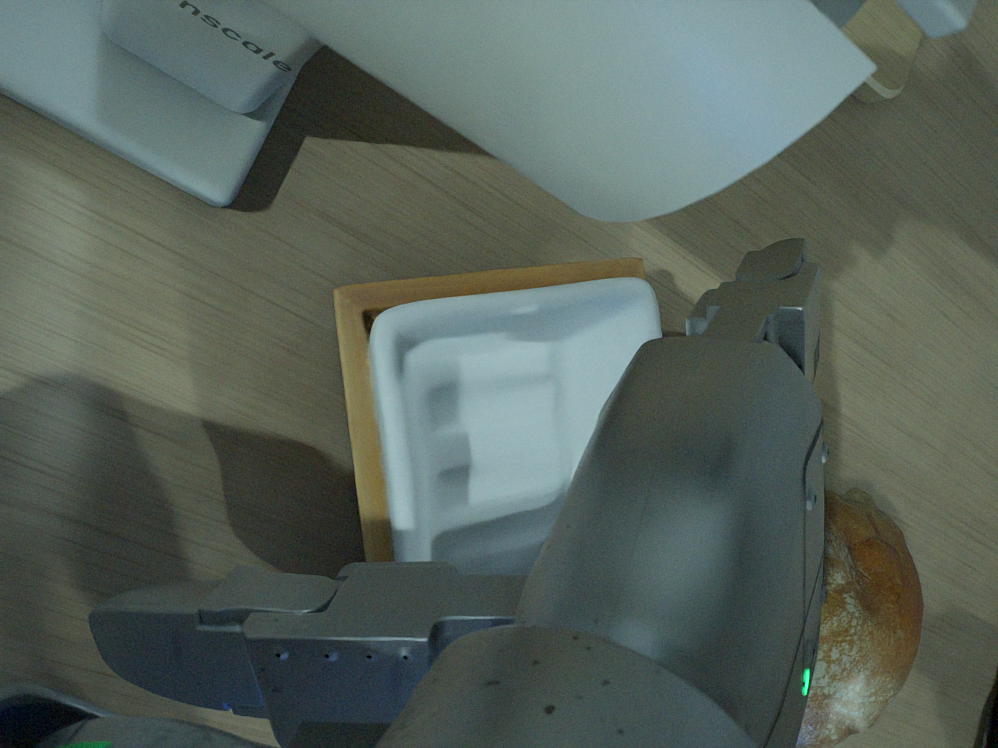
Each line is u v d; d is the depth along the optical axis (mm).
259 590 163
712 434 140
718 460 136
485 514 255
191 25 172
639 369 164
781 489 138
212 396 237
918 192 369
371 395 220
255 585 165
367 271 256
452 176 266
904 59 339
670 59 91
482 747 97
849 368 356
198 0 159
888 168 359
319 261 249
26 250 214
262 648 151
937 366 383
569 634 113
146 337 228
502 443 256
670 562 126
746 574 126
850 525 300
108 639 174
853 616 278
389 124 256
